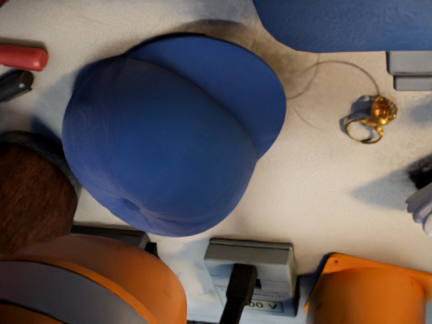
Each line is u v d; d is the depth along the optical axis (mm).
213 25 323
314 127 365
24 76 390
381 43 166
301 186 415
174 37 326
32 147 440
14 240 385
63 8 342
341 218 432
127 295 114
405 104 328
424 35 158
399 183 383
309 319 509
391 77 315
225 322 422
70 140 348
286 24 170
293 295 497
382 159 370
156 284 145
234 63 315
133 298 115
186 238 519
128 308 109
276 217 454
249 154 363
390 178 382
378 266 461
